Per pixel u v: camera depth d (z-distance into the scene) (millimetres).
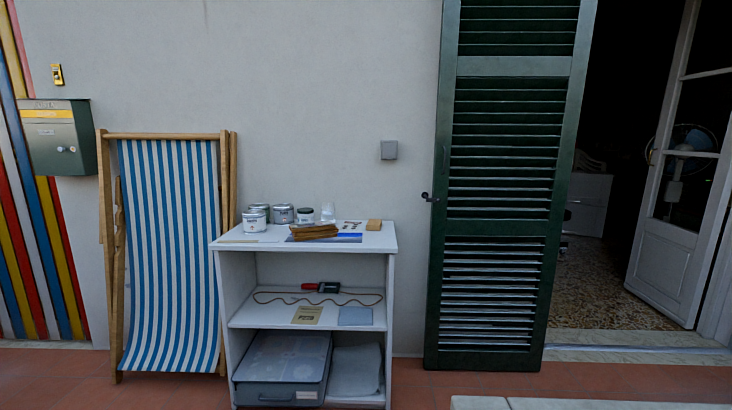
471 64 1279
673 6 3687
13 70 1475
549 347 1808
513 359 1598
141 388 1510
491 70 1283
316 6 1338
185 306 1539
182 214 1496
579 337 1904
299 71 1400
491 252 1571
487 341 1689
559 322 2052
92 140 1474
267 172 1510
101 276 1666
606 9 3781
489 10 1240
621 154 5335
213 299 1536
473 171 1391
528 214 1440
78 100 1458
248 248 1195
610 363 1692
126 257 1636
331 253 1569
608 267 2892
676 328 2000
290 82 1412
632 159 5100
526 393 1494
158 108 1455
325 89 1414
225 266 1277
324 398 1368
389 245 1203
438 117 1330
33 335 1811
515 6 1229
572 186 3723
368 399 1372
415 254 1586
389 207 1533
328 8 1338
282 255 1579
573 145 1347
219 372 1544
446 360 1607
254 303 1451
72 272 1712
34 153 1425
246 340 1494
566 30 1267
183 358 1494
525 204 1429
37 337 1876
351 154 1478
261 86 1419
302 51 1380
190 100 1443
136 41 1391
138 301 1545
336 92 1416
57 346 1799
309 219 1429
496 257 1492
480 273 1507
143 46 1395
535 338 1568
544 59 1270
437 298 1527
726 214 1971
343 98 1421
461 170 1387
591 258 3095
